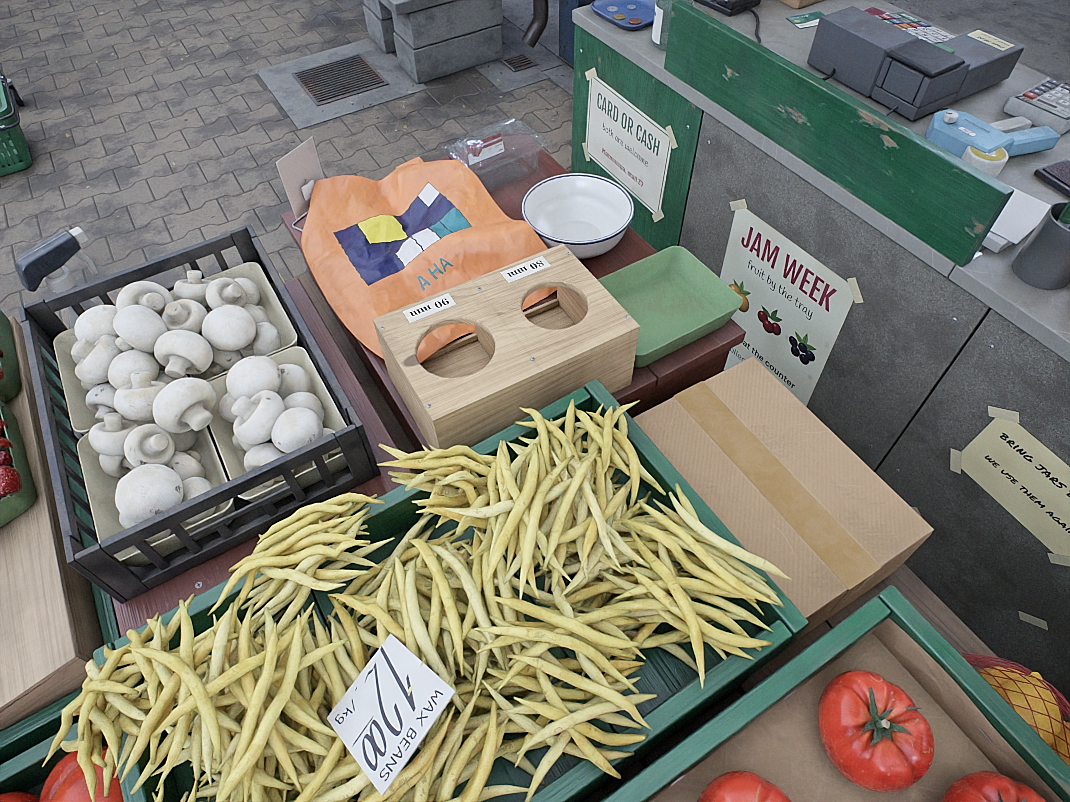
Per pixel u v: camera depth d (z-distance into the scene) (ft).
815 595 2.334
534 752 1.971
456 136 9.119
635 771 2.349
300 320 2.671
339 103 9.696
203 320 2.778
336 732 1.634
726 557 1.972
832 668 2.022
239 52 10.720
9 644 2.271
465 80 10.026
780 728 1.940
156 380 2.679
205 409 2.540
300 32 11.105
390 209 3.507
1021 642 3.826
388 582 1.869
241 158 8.906
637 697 1.795
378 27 10.346
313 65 10.400
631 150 5.059
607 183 3.410
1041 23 10.856
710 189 4.484
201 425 2.466
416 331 2.591
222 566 2.398
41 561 2.411
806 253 3.989
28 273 2.868
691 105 4.296
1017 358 3.130
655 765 1.741
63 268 3.013
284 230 7.973
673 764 1.739
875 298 3.695
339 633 1.884
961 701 1.835
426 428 2.548
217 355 2.759
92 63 10.626
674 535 1.997
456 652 1.709
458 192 3.317
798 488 2.590
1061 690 3.720
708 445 2.718
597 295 2.691
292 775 1.569
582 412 2.302
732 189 4.303
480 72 10.160
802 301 4.188
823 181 3.645
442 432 2.410
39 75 10.417
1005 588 3.763
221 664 1.633
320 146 9.040
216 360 2.763
